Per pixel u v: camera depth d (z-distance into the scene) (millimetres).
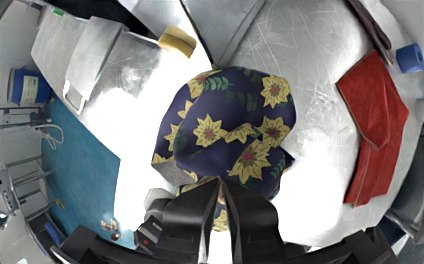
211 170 129
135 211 462
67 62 230
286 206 220
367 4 173
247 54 206
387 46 155
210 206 80
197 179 192
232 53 190
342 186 210
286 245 414
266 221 58
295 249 379
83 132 1066
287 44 200
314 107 205
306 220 219
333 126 205
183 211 61
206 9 67
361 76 191
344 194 211
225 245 447
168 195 434
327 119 205
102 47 149
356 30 185
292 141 211
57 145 1129
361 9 164
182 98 183
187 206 65
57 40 230
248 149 160
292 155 213
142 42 181
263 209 63
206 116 168
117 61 220
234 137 140
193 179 206
